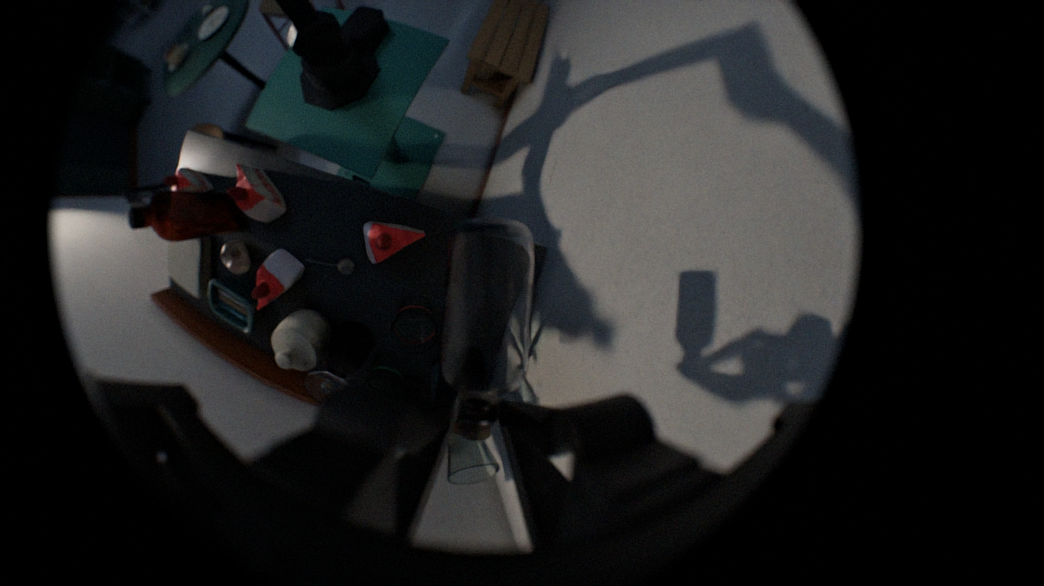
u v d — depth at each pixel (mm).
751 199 85
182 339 205
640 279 204
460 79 1212
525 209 608
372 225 284
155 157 786
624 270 234
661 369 131
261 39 918
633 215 243
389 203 340
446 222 357
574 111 467
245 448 129
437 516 148
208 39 321
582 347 252
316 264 329
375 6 1052
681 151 175
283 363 216
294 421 233
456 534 119
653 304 175
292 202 313
